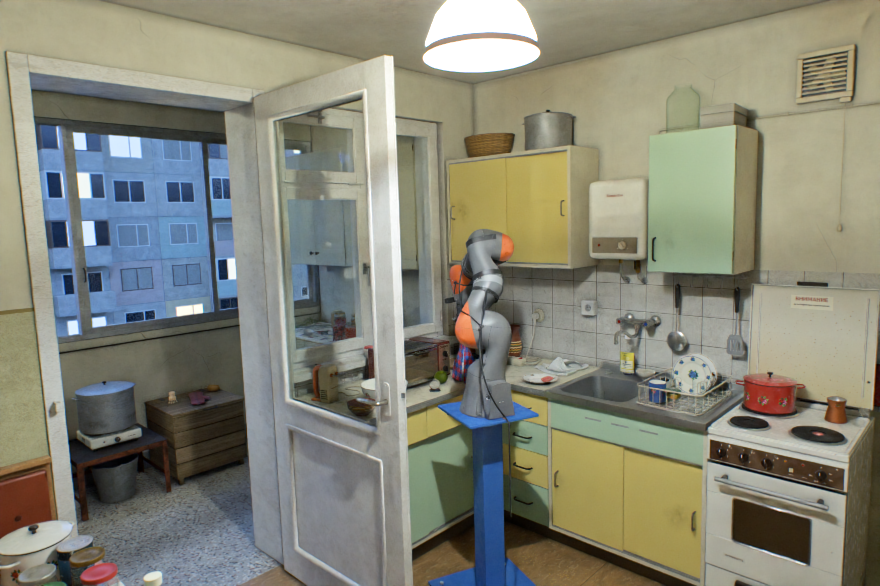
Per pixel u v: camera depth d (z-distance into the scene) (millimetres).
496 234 2721
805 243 2692
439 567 2983
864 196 2524
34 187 2175
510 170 3426
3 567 1587
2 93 2100
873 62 2456
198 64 2595
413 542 2988
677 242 2782
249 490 3918
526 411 2599
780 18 2667
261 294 2909
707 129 2638
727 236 2627
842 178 2571
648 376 3149
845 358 2577
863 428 2411
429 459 3059
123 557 3158
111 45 2343
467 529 3342
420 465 2992
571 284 3551
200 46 2596
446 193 3782
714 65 2878
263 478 3091
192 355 4536
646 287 3231
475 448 2660
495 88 3782
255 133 2796
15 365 2175
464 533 3300
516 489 3261
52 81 2286
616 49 3184
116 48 2356
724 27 2830
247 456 4502
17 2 2116
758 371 2819
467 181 3637
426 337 3426
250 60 2768
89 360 4024
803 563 2292
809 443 2283
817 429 2387
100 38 2313
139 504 3765
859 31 2477
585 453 2945
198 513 3622
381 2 2408
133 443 3833
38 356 2225
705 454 2528
